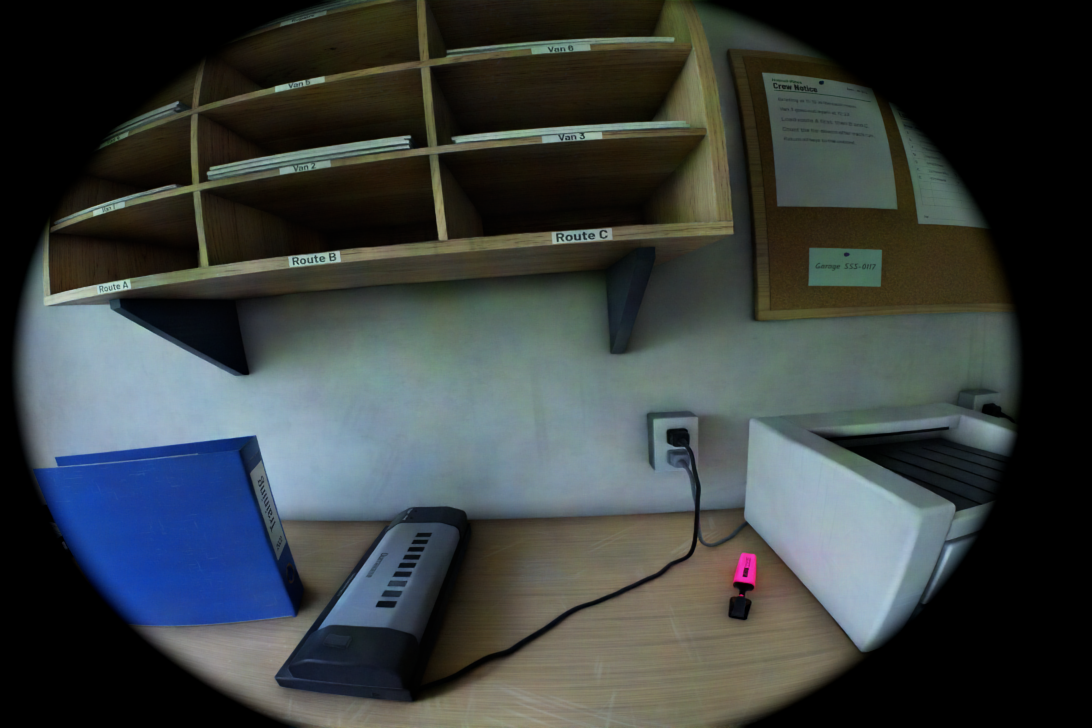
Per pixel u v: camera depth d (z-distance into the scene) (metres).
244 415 0.781
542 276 0.695
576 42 0.360
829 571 0.449
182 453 0.511
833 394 0.704
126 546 0.447
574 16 0.414
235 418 0.783
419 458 0.775
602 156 0.428
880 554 0.363
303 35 0.399
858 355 0.688
